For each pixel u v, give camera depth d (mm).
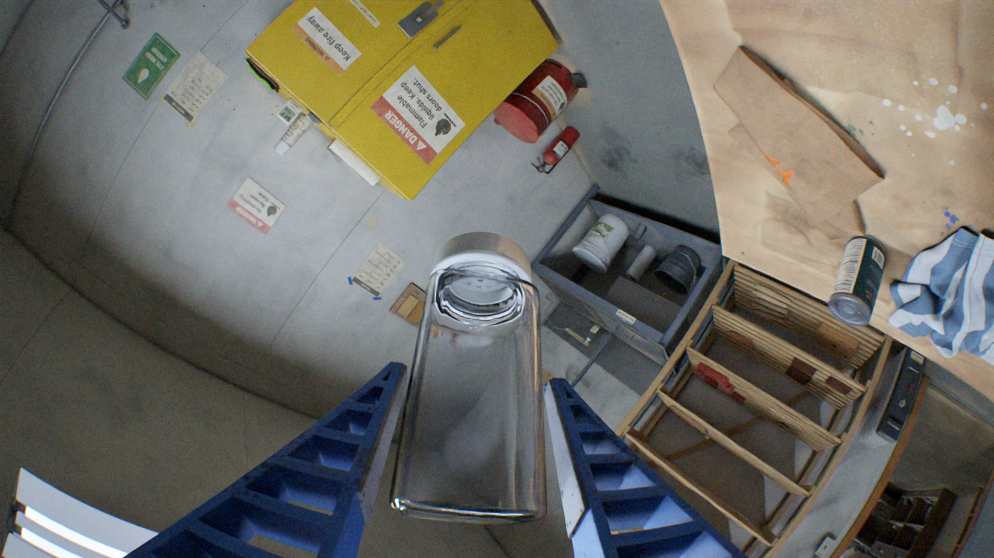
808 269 430
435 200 1979
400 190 1351
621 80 1492
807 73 216
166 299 1260
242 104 1207
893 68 127
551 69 1674
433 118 1307
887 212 230
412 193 1385
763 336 1468
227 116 1186
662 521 58
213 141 1189
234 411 1453
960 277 150
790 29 194
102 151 831
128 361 1007
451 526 1942
